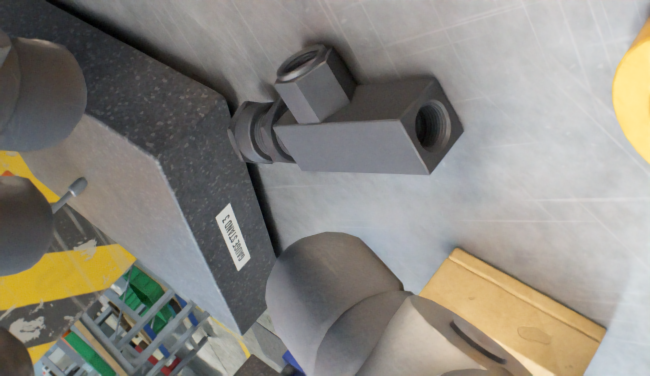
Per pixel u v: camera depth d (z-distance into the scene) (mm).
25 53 76
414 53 247
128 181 387
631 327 275
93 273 1059
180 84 358
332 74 263
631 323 274
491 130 249
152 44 384
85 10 413
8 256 92
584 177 233
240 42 320
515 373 70
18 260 94
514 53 215
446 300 305
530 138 238
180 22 344
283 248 477
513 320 295
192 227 376
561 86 212
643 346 279
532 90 221
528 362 285
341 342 76
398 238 356
